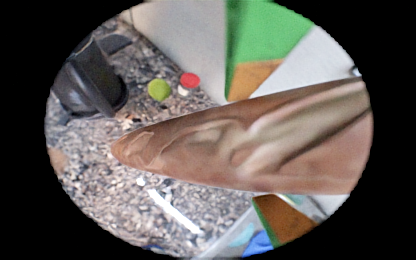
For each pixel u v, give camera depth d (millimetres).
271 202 51
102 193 284
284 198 407
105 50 388
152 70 426
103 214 266
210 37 305
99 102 209
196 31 317
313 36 176
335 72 190
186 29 332
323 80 212
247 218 360
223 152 55
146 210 300
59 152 279
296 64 226
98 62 224
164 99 383
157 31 412
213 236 320
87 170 290
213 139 63
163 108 401
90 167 294
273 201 52
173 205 322
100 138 323
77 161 289
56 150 278
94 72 226
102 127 333
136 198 303
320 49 183
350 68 168
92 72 221
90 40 180
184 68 461
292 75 245
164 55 469
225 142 53
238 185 56
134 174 321
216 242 313
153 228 289
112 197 288
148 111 385
